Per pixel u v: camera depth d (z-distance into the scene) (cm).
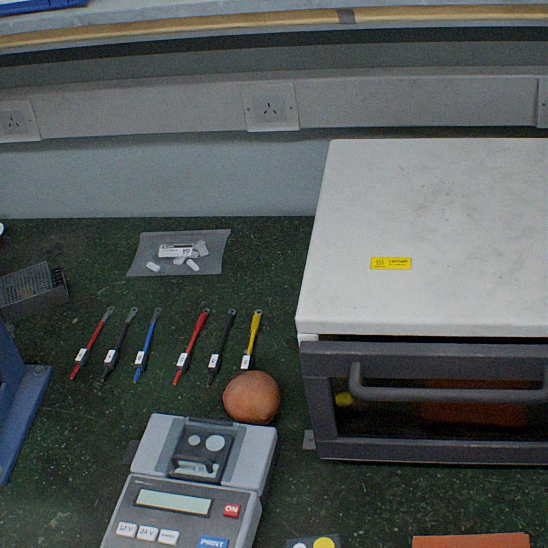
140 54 128.9
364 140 107.6
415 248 90.7
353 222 95.4
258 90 125.3
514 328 81.2
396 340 102.3
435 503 96.5
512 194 95.4
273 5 86.5
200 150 140.1
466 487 97.5
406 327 83.4
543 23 114.2
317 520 97.1
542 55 117.7
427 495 97.5
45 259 141.8
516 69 118.6
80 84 133.2
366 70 123.4
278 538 95.9
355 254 91.3
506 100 120.2
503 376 83.3
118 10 89.6
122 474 105.8
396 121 126.1
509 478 97.5
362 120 127.0
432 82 120.4
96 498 103.4
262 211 147.1
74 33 94.3
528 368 81.9
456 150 103.4
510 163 99.9
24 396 116.1
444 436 93.6
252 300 127.2
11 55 132.3
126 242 142.1
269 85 124.5
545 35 115.4
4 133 138.5
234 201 146.6
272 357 118.0
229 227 141.3
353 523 96.1
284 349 118.8
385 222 94.7
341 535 95.1
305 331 86.2
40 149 145.3
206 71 129.3
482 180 98.1
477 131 128.8
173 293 130.8
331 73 124.0
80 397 116.9
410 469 100.7
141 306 129.5
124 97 130.8
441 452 93.8
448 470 99.8
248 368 115.1
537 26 114.7
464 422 99.3
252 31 123.2
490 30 116.6
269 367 116.6
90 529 99.9
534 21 114.3
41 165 147.8
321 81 123.4
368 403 95.8
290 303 125.6
